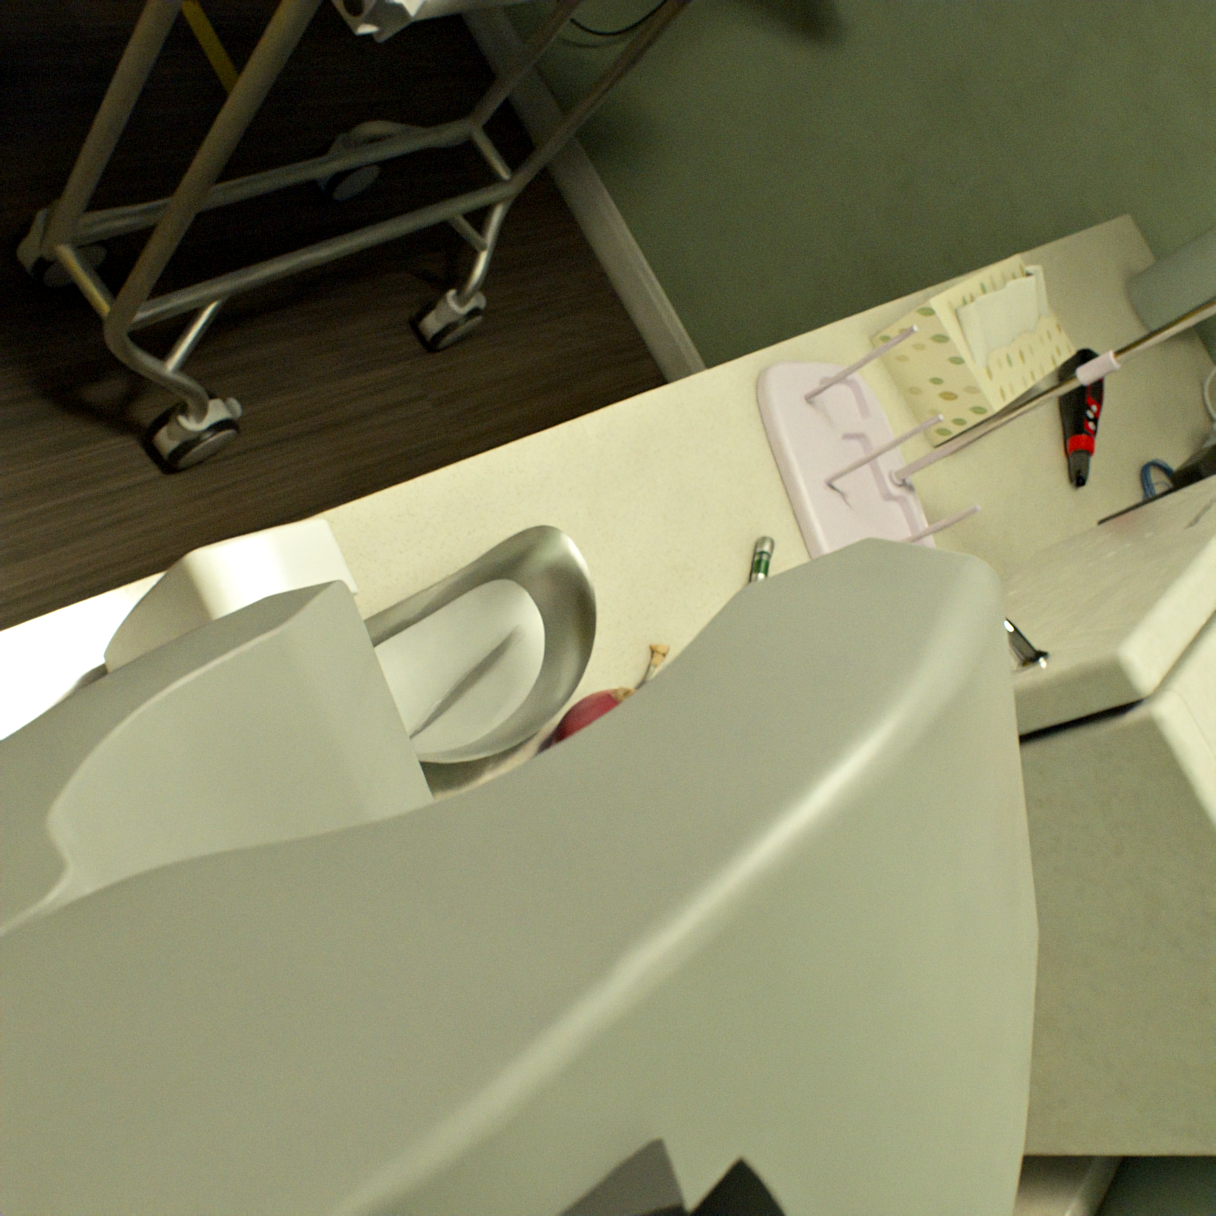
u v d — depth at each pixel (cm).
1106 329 146.0
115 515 152.1
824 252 201.2
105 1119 7.2
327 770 15.3
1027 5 167.3
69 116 168.6
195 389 144.7
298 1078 7.2
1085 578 78.5
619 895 7.9
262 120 190.6
